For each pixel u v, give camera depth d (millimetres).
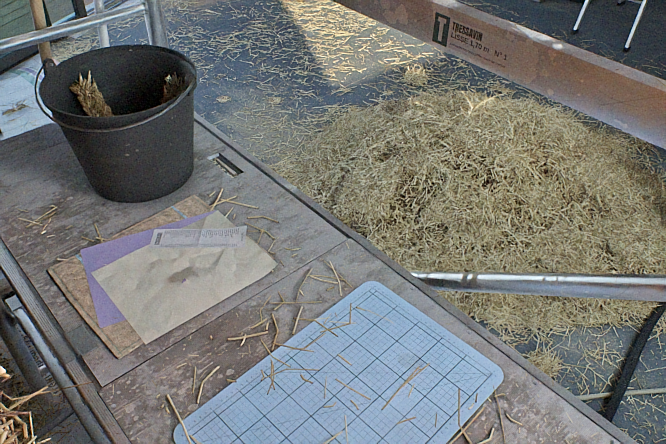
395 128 2902
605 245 2354
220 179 1346
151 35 1593
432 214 2498
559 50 671
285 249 1177
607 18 4473
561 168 2480
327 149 2902
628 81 625
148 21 1568
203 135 1480
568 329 2255
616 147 3127
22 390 2041
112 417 898
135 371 962
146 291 1083
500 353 995
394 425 892
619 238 2396
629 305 2286
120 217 1245
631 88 626
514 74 729
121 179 1222
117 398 925
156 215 1245
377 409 911
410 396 929
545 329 2259
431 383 947
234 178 1349
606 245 2460
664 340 2225
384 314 1052
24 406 1988
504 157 2493
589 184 2496
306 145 3096
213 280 1103
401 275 1126
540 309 2253
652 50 4070
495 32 723
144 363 974
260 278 1118
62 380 1557
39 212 1255
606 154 2872
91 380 961
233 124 3321
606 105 656
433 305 1072
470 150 2556
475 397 929
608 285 880
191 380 950
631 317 2306
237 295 1086
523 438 881
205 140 1464
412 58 3949
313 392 933
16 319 1727
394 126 2914
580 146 2744
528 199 2456
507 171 2489
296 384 943
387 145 2765
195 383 946
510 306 2288
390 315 1050
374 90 3623
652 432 1945
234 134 3246
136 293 1080
